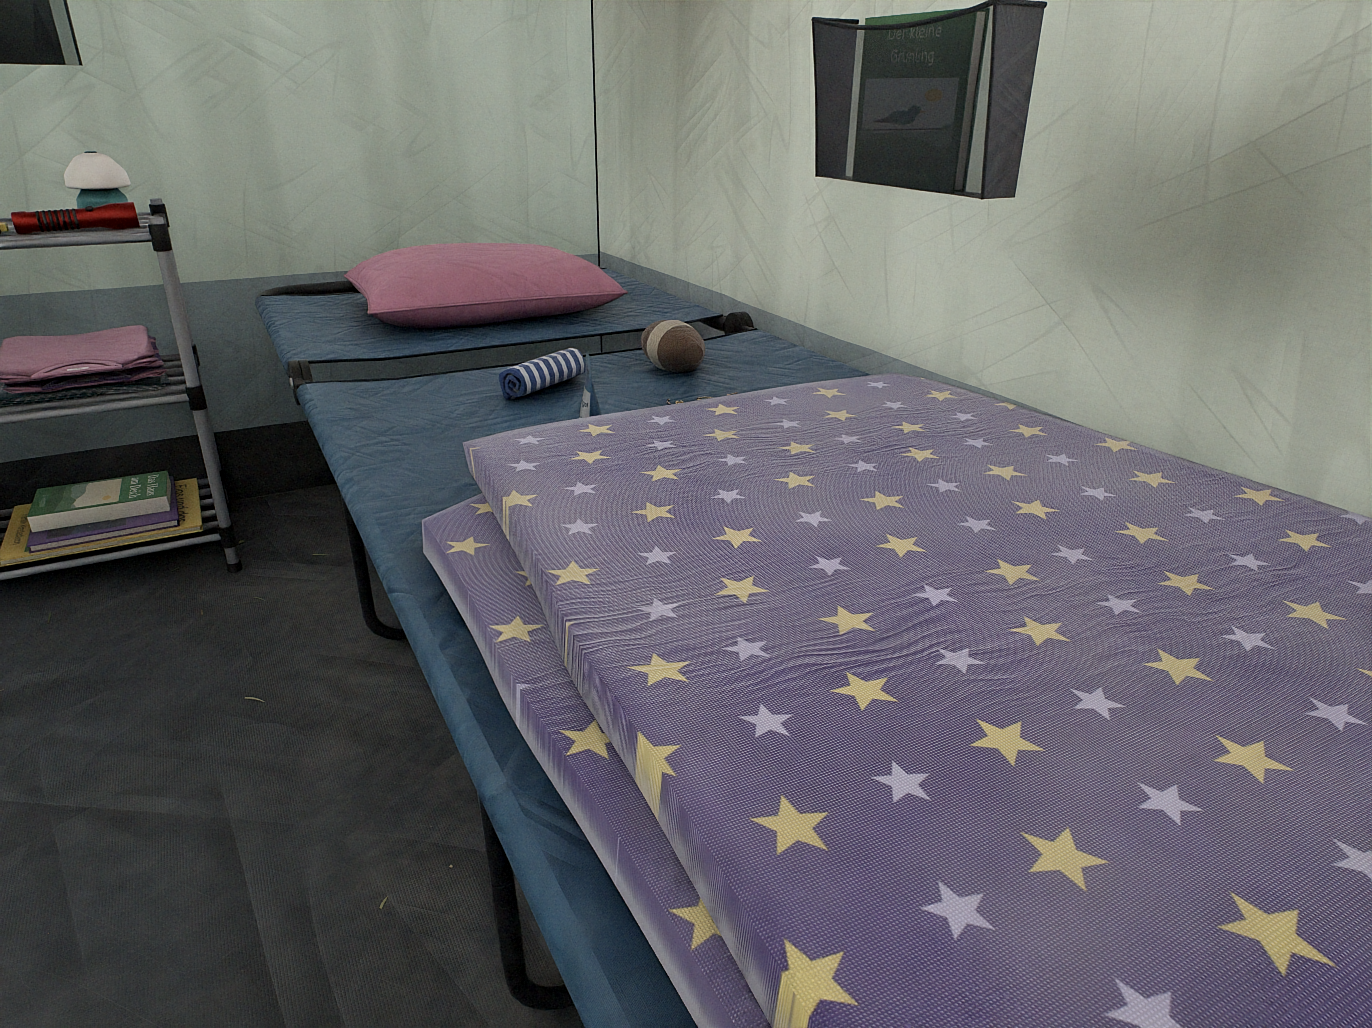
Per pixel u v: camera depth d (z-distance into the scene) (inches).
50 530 54.51
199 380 55.61
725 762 15.04
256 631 51.42
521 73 65.87
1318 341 27.29
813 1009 10.91
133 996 30.73
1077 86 32.73
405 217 66.04
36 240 46.58
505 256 53.91
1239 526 23.79
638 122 63.58
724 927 12.94
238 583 56.38
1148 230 31.60
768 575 21.14
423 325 51.19
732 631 18.93
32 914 33.73
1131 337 33.02
